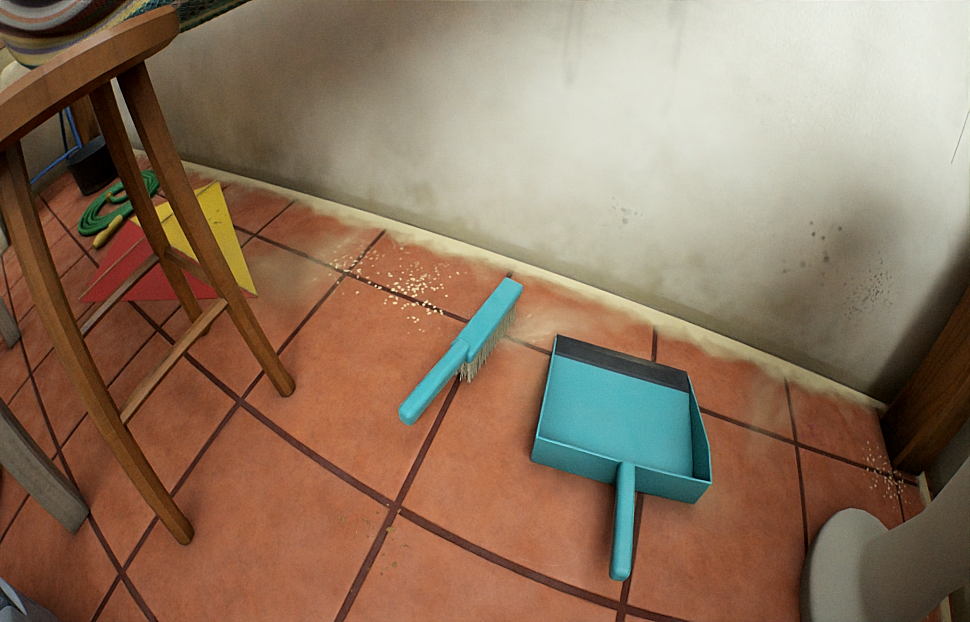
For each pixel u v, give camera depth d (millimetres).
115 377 497
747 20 395
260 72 766
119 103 1116
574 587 385
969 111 231
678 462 487
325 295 677
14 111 110
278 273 707
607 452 499
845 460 472
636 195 608
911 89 298
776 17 372
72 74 143
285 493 429
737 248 573
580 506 450
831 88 376
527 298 701
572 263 728
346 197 869
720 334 668
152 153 276
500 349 617
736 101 461
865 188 411
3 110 102
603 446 505
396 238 800
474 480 469
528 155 650
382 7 593
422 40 604
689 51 456
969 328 299
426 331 633
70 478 355
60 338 203
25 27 343
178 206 317
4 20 330
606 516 441
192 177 996
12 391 404
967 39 194
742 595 358
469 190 734
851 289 496
